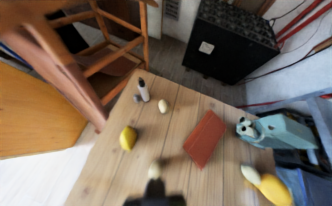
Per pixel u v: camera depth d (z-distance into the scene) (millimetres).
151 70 1034
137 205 104
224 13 879
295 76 886
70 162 809
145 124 300
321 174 564
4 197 674
